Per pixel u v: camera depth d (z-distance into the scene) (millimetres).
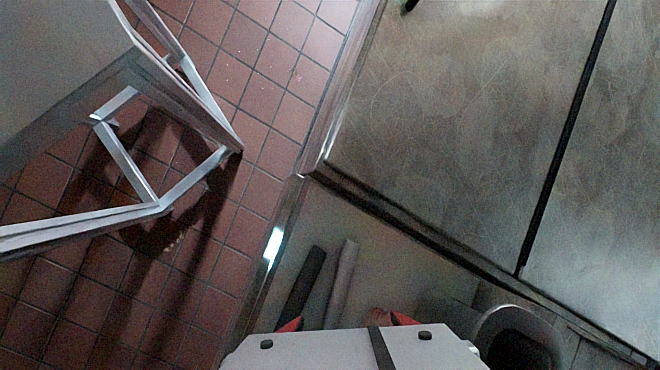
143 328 1173
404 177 371
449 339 121
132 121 1153
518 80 399
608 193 431
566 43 413
